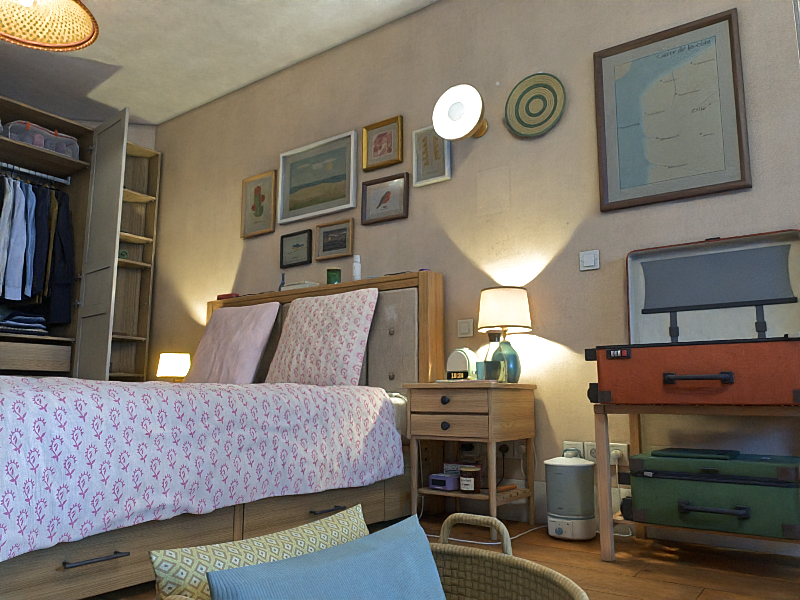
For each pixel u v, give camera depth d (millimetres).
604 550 1995
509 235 2867
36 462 1407
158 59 3871
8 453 1368
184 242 4379
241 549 730
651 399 1925
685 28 2493
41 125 4173
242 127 4159
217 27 3536
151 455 1643
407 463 2636
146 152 4630
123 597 1625
